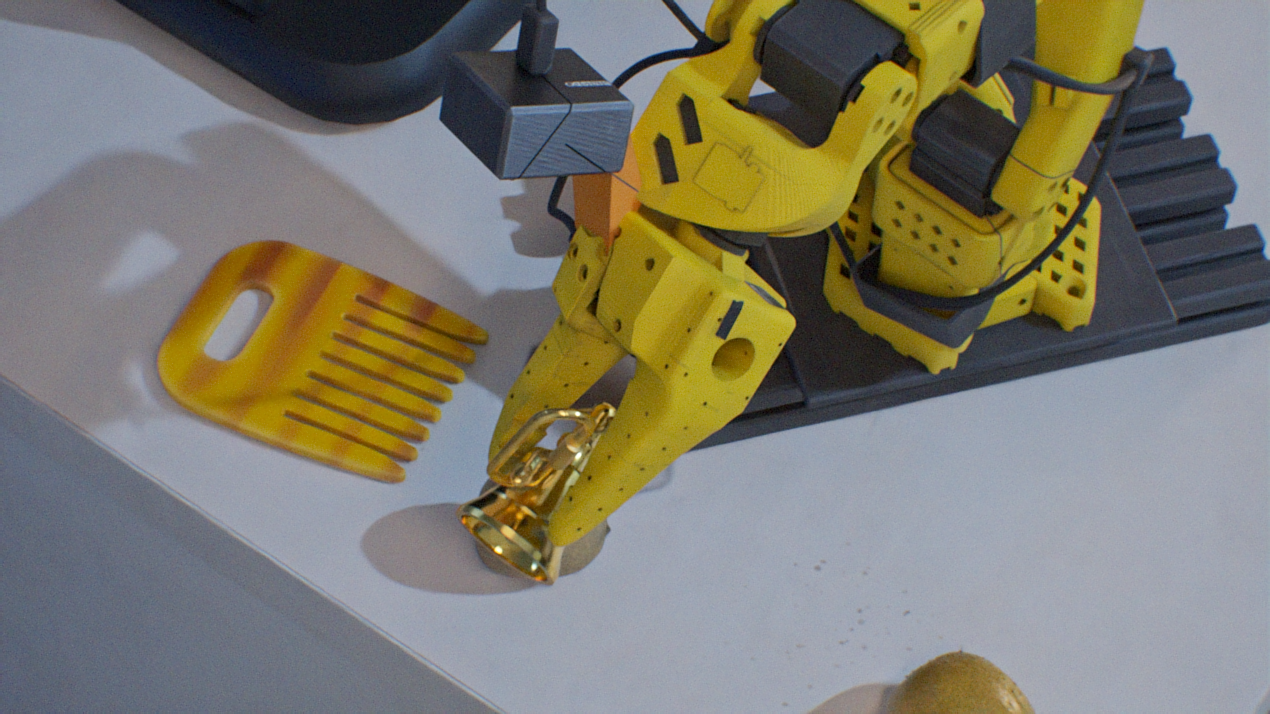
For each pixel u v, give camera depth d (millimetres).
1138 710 1104
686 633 1118
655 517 1147
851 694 1105
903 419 1175
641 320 900
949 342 1102
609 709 1099
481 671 1107
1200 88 1276
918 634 1120
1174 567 1140
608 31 1286
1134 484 1161
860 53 895
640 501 1151
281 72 1237
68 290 1200
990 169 1036
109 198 1227
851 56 894
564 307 933
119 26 1280
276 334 1183
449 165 1242
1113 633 1123
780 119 1212
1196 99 1272
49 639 1410
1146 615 1128
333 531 1139
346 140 1248
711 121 906
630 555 1137
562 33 1284
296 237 1218
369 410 1164
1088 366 1192
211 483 1150
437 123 1254
